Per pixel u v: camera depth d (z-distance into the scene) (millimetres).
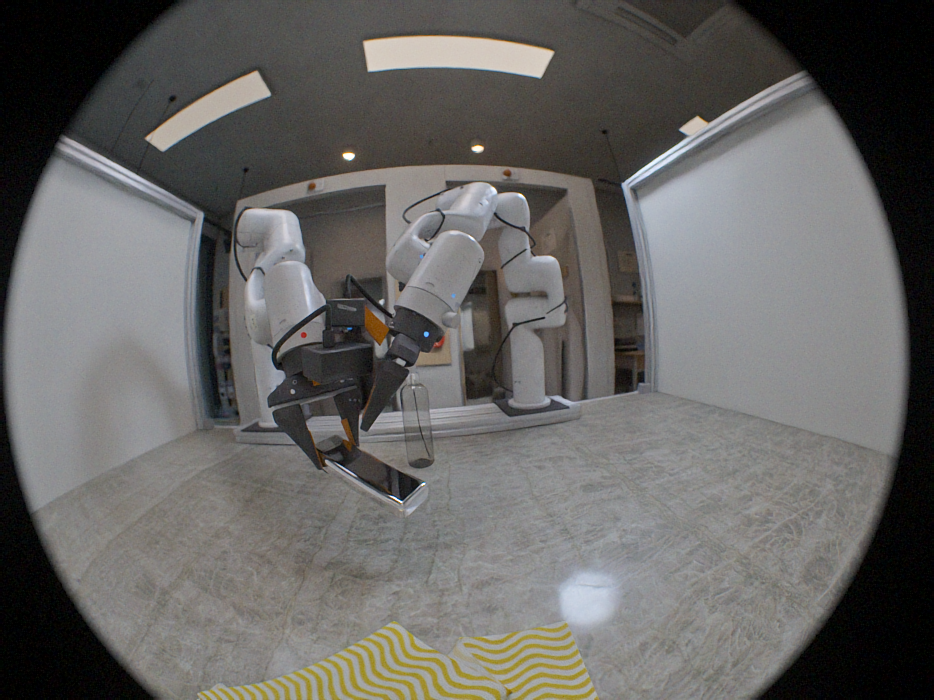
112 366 360
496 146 2228
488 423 727
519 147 2232
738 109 233
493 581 237
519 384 777
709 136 393
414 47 952
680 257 724
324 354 248
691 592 138
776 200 282
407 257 392
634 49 727
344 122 1634
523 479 463
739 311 515
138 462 387
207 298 2477
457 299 347
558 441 616
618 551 242
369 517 369
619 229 3041
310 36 669
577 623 159
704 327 667
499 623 178
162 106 509
